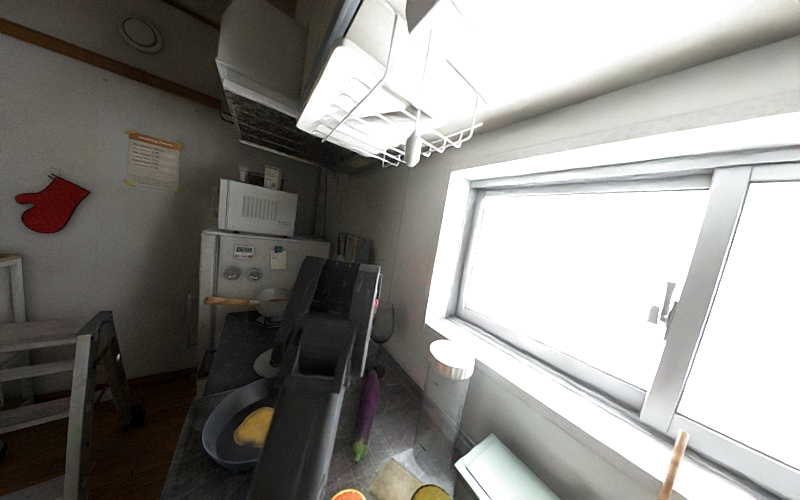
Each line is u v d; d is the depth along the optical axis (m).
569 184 0.419
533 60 0.261
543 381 0.383
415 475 0.374
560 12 0.203
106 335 0.770
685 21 0.189
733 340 0.249
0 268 0.893
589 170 0.367
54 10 0.862
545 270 0.451
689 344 0.272
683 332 0.276
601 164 0.347
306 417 0.160
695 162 0.273
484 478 0.288
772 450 0.220
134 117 1.074
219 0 1.041
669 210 0.315
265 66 0.418
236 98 0.480
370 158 0.802
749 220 0.245
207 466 0.331
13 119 0.852
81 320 0.734
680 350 0.277
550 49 0.243
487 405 0.408
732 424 0.243
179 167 1.216
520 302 0.489
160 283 1.251
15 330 0.619
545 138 0.355
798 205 0.220
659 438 0.281
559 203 0.437
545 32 0.225
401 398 0.549
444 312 0.611
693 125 0.226
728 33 0.190
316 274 0.211
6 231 0.889
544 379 0.390
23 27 0.818
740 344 0.244
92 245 1.061
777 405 0.221
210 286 0.940
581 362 0.387
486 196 0.573
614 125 0.284
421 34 0.196
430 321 0.578
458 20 0.178
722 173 0.259
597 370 0.366
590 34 0.218
